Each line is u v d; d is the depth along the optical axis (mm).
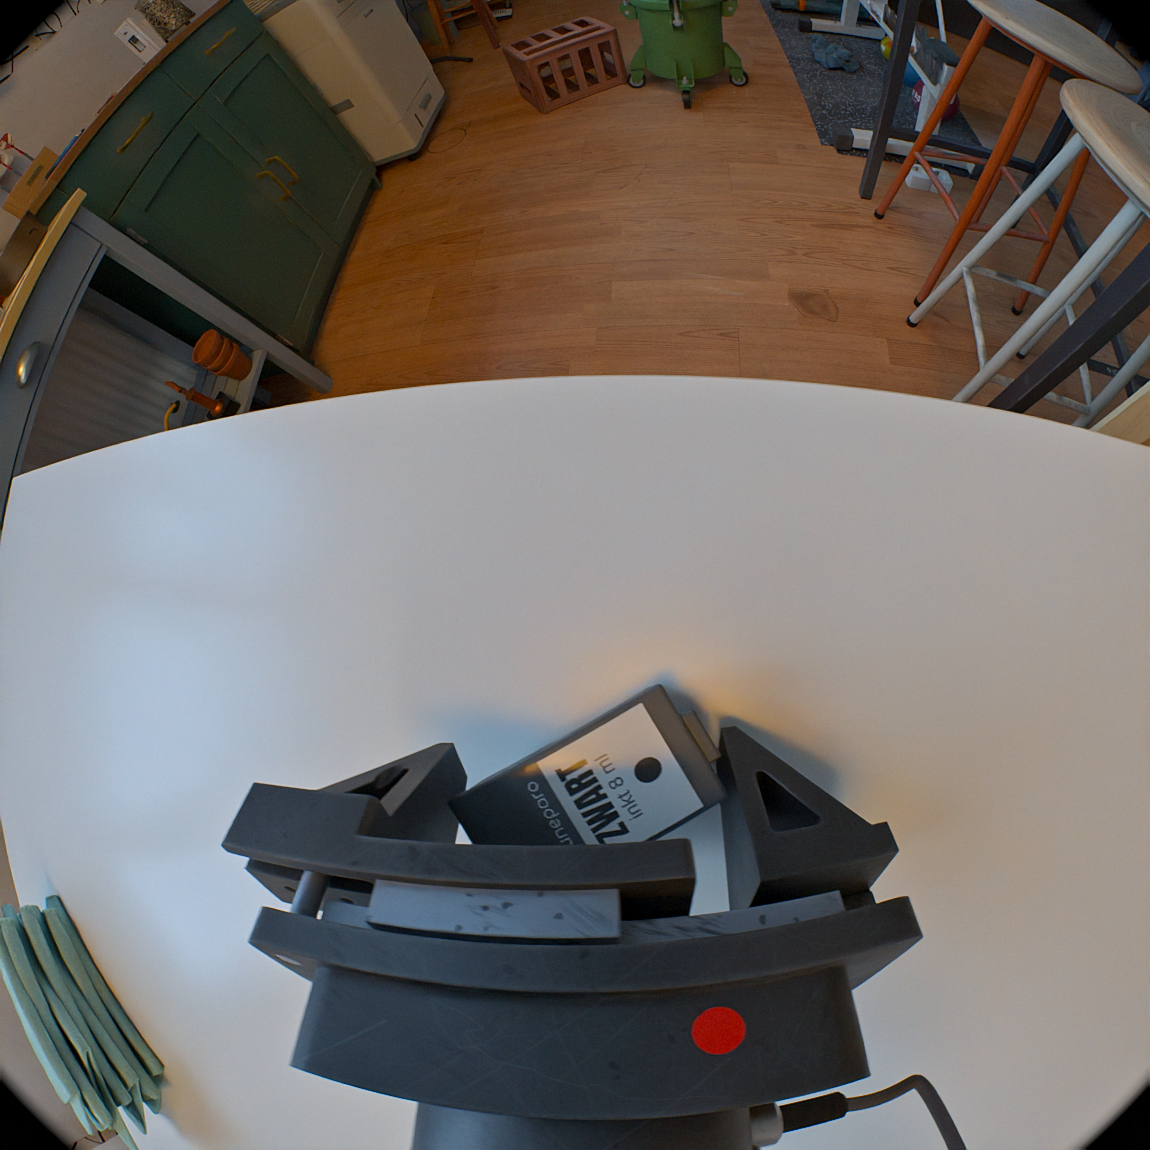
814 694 128
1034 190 338
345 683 164
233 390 880
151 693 196
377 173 1261
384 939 56
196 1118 164
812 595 132
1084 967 79
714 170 953
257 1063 155
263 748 171
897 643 123
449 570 159
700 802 105
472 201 1113
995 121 764
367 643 164
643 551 145
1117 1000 66
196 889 175
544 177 1068
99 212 450
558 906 63
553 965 53
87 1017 159
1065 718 103
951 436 126
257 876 75
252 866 74
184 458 211
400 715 157
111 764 204
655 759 109
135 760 196
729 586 138
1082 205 674
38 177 348
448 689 154
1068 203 417
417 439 170
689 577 141
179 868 180
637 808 106
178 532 203
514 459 159
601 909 62
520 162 1102
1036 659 110
